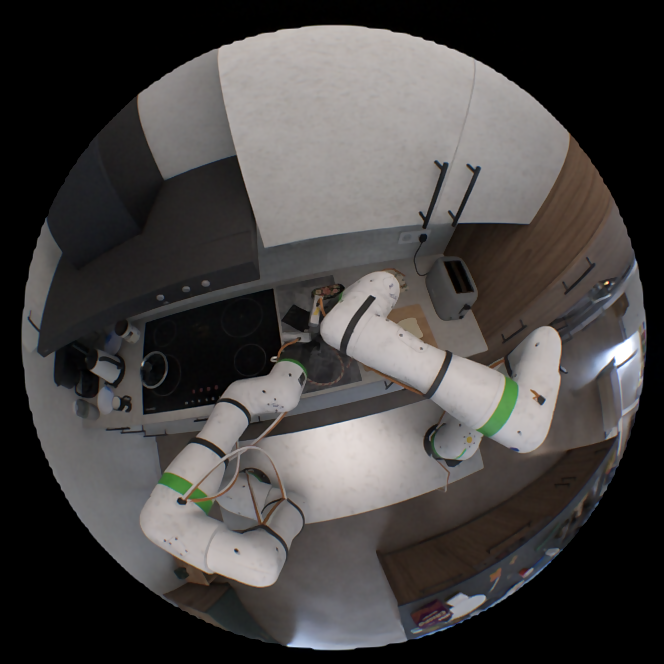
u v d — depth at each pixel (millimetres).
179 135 482
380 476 902
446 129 363
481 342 1151
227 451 526
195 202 524
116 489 1037
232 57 154
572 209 449
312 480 897
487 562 772
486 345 1145
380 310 535
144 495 1321
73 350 858
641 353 1972
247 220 485
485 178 492
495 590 567
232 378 1082
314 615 1164
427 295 1251
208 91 378
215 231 476
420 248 1282
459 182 505
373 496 870
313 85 261
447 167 418
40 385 578
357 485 889
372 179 478
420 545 1355
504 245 858
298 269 1239
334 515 841
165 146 493
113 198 359
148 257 458
